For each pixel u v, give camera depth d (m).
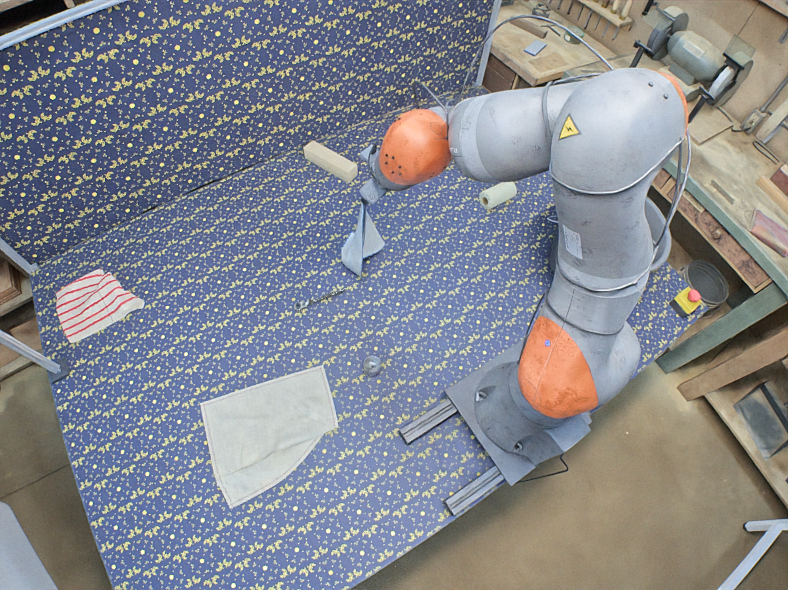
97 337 1.127
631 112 0.386
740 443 1.613
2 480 1.501
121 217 1.308
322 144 1.529
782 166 1.271
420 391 1.105
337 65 1.324
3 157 0.925
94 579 1.366
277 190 1.413
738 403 1.683
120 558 0.862
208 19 0.985
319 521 0.940
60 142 1.000
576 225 0.494
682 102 0.424
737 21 1.354
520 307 1.239
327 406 1.071
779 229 1.250
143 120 1.102
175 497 0.943
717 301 1.753
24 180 1.009
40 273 1.217
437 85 1.651
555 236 1.210
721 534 1.532
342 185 1.435
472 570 1.480
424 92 1.646
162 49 0.978
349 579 0.882
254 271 1.256
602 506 1.601
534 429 0.888
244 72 1.165
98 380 1.068
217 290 1.220
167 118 1.145
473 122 0.579
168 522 0.913
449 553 1.508
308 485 0.979
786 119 1.275
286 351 1.141
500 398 0.935
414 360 1.146
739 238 1.260
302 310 1.202
